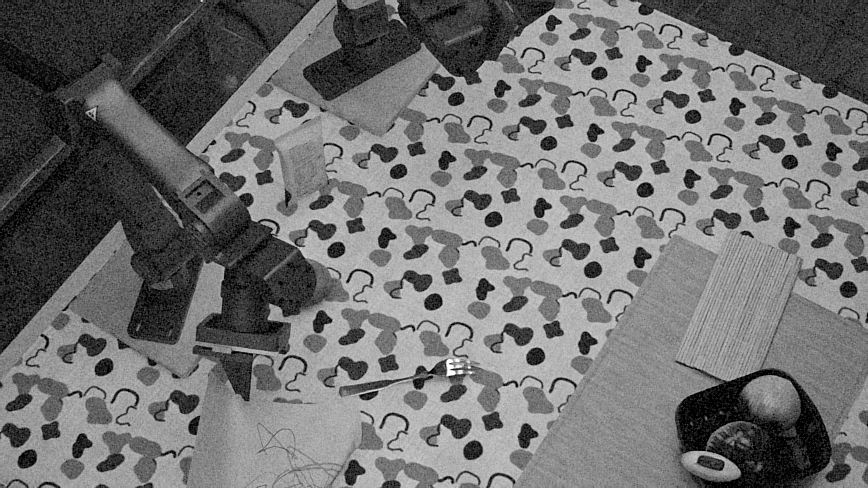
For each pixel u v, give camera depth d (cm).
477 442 173.0
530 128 201.5
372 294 185.6
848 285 185.5
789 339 180.5
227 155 199.3
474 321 183.1
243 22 309.1
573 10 214.9
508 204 193.8
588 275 186.9
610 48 210.3
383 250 189.6
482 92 205.5
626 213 192.7
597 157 198.3
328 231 191.5
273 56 210.4
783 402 164.2
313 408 169.1
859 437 172.5
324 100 202.8
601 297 184.9
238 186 196.1
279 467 161.6
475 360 179.7
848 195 194.1
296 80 205.1
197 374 178.9
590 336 181.5
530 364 179.3
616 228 191.3
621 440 172.5
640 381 177.3
